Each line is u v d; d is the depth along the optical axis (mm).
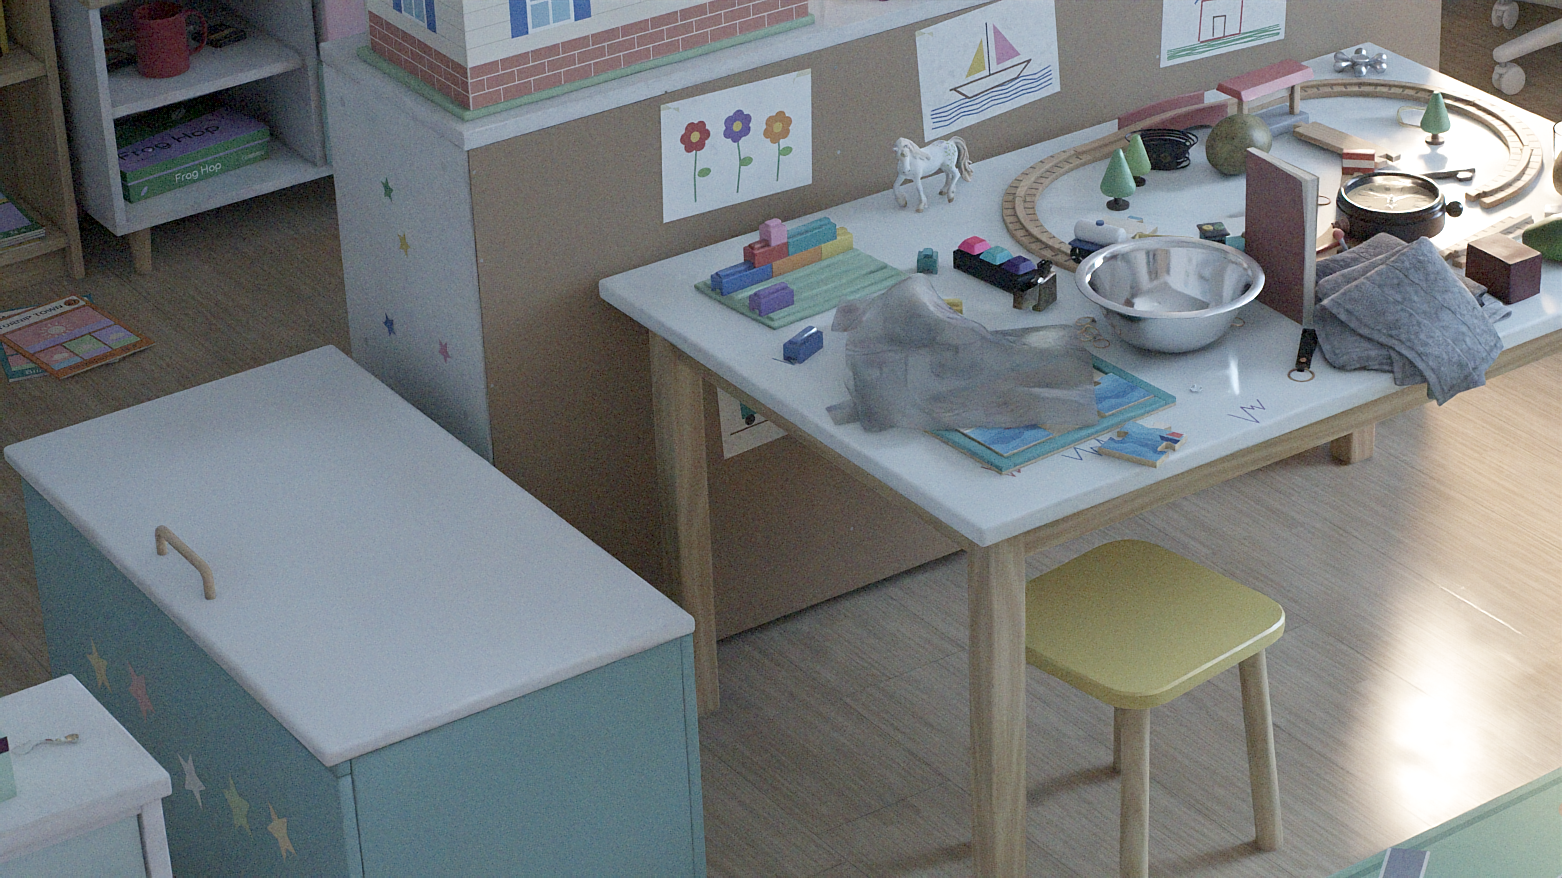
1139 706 3883
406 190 4227
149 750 4069
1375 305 3957
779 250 4176
